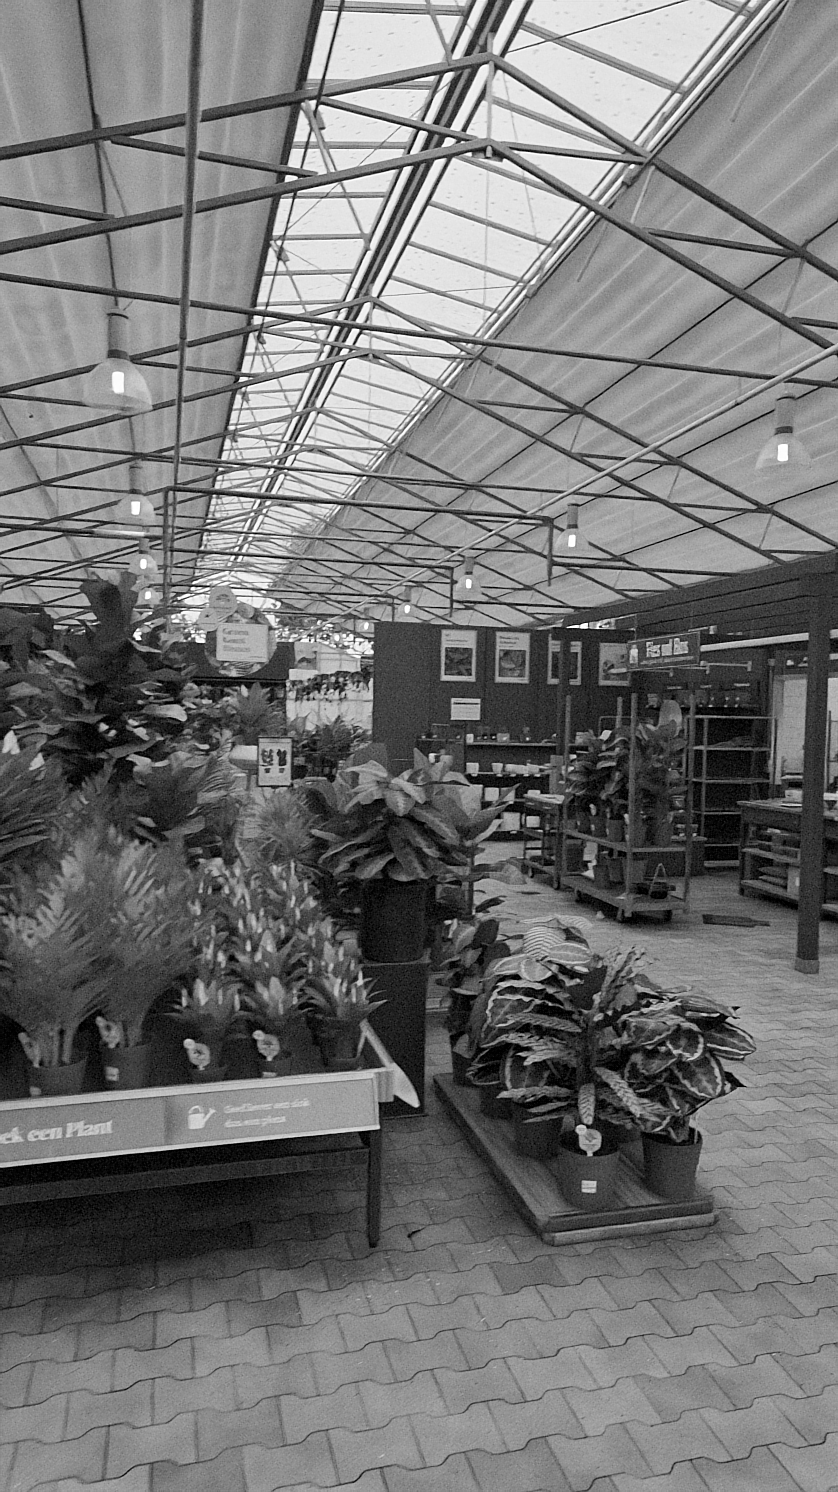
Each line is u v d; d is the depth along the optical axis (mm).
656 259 8287
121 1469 2213
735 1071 4738
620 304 9084
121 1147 2776
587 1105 3056
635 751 7899
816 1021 5565
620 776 8194
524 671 17260
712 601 8979
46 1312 2765
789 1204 3460
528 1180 3400
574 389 11025
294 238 9598
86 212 6138
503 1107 3896
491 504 16036
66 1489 2159
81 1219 3257
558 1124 3568
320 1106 2955
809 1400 2483
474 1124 3848
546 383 11220
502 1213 3340
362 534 20841
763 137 6722
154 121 6214
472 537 18255
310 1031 3655
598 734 17703
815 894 6602
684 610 9457
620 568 11467
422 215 9291
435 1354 2610
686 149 7014
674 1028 3233
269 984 3196
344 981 3096
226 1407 2405
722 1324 2772
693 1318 2794
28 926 3005
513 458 13746
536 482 14263
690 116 6534
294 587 30688
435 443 14333
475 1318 2766
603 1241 3181
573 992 3097
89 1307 2789
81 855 3594
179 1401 2423
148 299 6261
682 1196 3303
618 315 9272
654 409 10830
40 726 5179
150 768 5233
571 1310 2814
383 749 5942
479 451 13970
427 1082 4497
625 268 8650
